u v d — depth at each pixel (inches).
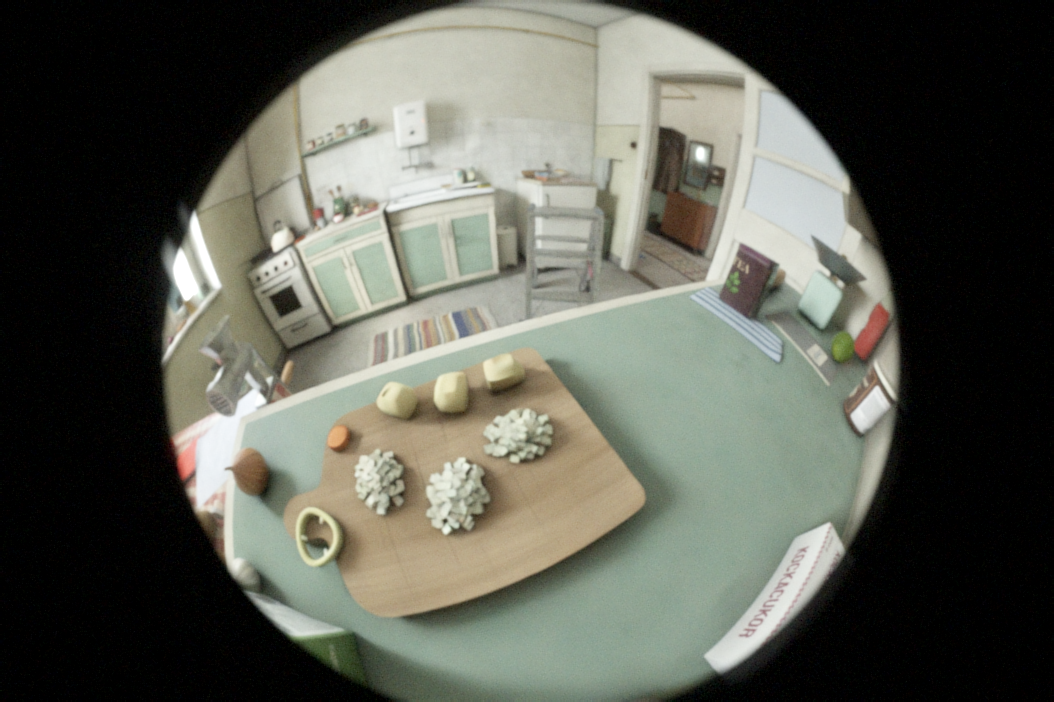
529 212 48.52
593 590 4.82
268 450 6.88
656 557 5.30
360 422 7.78
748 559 4.39
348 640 2.48
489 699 2.05
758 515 5.42
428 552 5.03
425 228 62.49
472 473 6.47
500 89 50.51
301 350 62.19
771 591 2.83
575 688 2.39
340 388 9.72
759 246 38.20
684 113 77.55
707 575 4.48
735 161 71.59
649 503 6.57
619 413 9.03
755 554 4.42
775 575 3.38
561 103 60.09
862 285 9.68
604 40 34.90
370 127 43.97
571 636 3.81
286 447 7.21
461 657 3.18
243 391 27.44
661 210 134.90
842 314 13.94
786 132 15.86
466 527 5.50
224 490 6.56
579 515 5.91
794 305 16.91
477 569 4.83
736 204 39.90
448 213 62.37
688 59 21.83
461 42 30.70
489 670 2.93
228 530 3.35
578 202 72.84
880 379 4.20
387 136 49.44
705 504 6.23
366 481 5.82
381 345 62.54
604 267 95.32
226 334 8.04
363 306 67.09
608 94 54.76
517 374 8.56
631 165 67.27
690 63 22.49
